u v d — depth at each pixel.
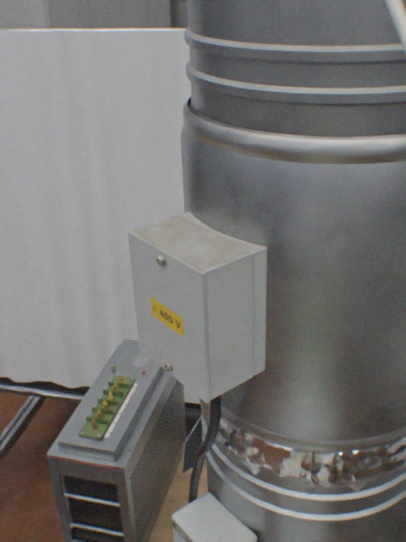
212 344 0.534
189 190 0.596
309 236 0.514
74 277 1.714
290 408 0.602
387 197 0.494
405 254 0.523
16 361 1.892
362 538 0.701
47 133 1.527
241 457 0.680
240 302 0.538
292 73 0.471
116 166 1.523
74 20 3.417
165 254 0.533
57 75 1.442
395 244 0.515
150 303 0.583
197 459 0.688
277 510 0.686
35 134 1.531
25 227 1.679
